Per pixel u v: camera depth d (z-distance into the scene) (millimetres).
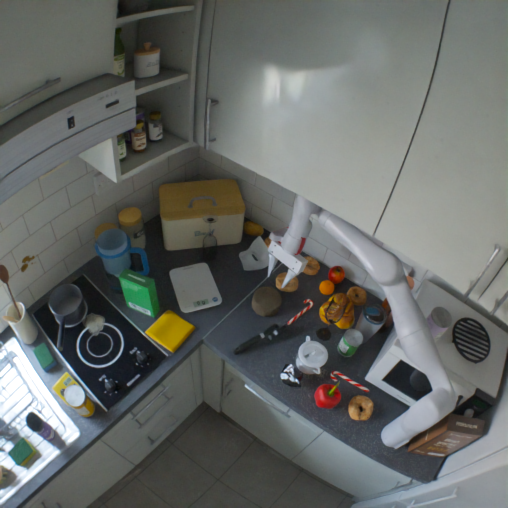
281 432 1399
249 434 1808
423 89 593
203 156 1611
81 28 497
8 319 849
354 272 1437
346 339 1169
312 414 1049
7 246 937
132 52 959
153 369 1085
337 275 1400
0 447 701
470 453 780
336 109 750
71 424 877
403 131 680
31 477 682
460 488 723
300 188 950
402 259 1250
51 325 1109
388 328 1319
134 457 1358
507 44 397
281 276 1399
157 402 1256
